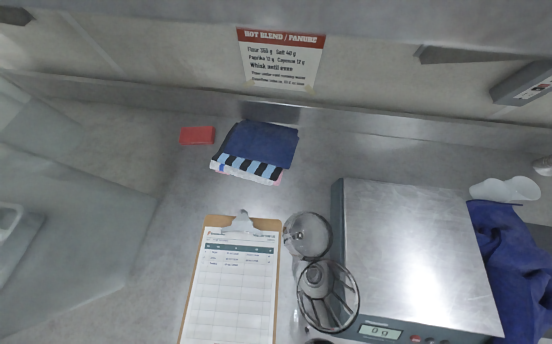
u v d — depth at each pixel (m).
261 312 0.390
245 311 0.391
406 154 0.555
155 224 0.467
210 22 0.112
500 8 0.087
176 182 0.514
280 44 0.391
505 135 0.499
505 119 0.505
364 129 0.563
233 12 0.105
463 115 0.513
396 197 0.389
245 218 0.457
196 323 0.382
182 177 0.520
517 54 0.206
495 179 0.523
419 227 0.364
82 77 0.543
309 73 0.450
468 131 0.504
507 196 0.503
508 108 0.468
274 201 0.493
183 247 0.445
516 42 0.100
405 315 0.306
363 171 0.531
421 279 0.327
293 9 0.100
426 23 0.097
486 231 0.434
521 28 0.094
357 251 0.345
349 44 0.373
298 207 0.487
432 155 0.554
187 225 0.466
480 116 0.508
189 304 0.395
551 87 0.359
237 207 0.486
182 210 0.482
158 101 0.575
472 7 0.088
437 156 0.552
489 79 0.402
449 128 0.504
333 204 0.449
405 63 0.394
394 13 0.095
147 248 0.444
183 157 0.546
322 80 0.467
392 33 0.104
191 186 0.509
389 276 0.329
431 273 0.331
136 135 0.577
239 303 0.397
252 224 0.464
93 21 0.403
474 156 0.553
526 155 0.556
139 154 0.549
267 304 0.396
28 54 0.525
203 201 0.492
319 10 0.098
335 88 0.486
